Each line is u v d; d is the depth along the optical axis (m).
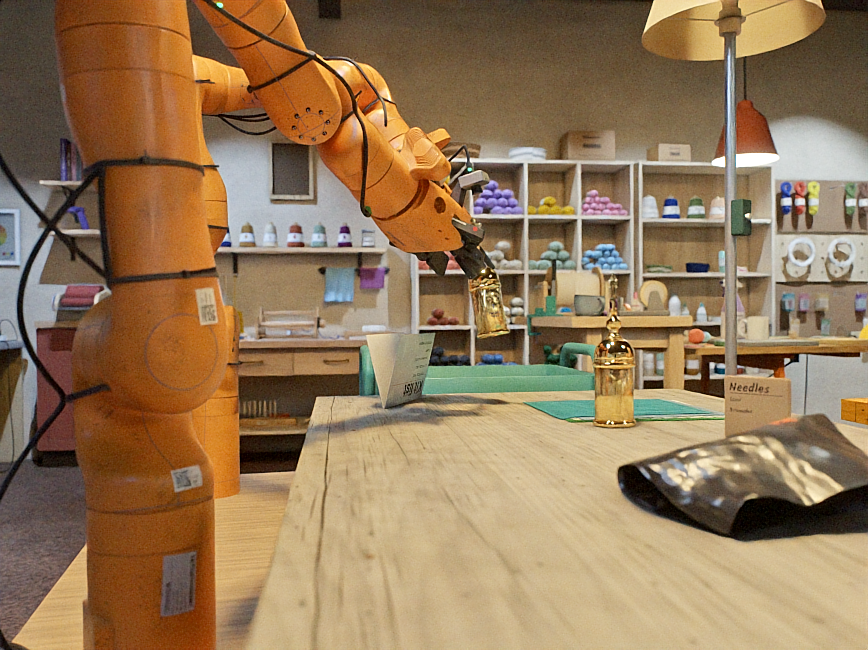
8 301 4.734
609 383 0.862
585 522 0.472
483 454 0.706
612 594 0.350
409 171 0.888
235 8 0.672
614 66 5.209
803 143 5.394
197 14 4.854
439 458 0.688
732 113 1.508
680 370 2.786
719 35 1.524
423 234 0.947
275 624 0.319
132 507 0.540
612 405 0.861
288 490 1.367
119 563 0.541
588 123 5.192
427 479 0.600
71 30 0.518
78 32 0.516
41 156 4.747
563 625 0.315
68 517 3.358
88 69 0.516
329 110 0.759
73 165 4.580
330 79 0.779
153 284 0.528
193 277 0.547
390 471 0.632
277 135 4.929
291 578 0.375
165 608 0.548
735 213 1.494
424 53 5.042
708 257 5.304
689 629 0.310
